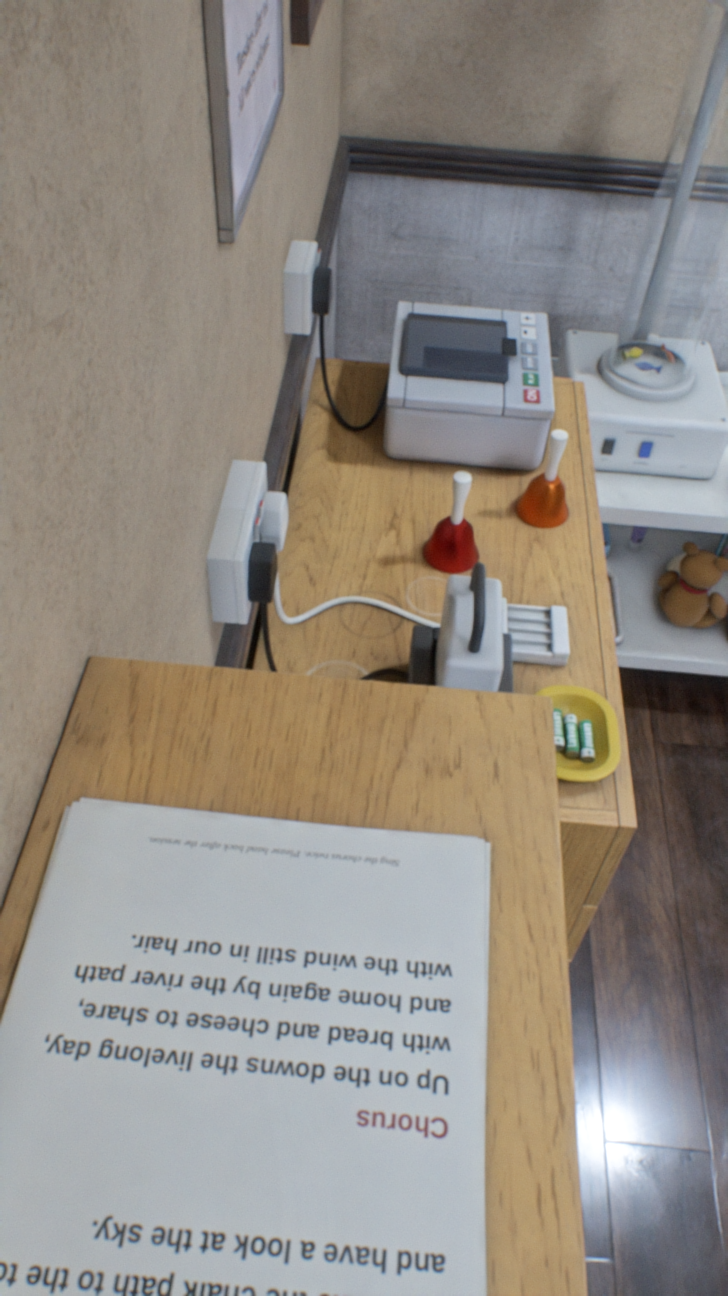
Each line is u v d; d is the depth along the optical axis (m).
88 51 0.482
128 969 0.443
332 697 0.556
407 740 0.539
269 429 1.254
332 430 1.406
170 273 0.681
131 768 0.518
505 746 0.539
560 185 1.886
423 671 1.035
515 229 1.979
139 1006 0.433
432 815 0.508
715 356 2.157
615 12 1.683
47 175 0.444
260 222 1.041
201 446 0.838
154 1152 0.395
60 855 0.479
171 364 0.707
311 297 1.297
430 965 0.451
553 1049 0.433
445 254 2.029
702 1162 1.628
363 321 2.159
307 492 1.314
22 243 0.423
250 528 0.936
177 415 0.740
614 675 1.131
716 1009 1.799
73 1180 0.387
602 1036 1.757
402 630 1.159
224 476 0.962
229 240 0.833
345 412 1.436
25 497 0.452
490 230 1.984
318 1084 0.415
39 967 0.442
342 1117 0.407
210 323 0.830
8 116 0.397
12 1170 0.388
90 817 0.493
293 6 1.111
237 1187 0.388
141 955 0.448
